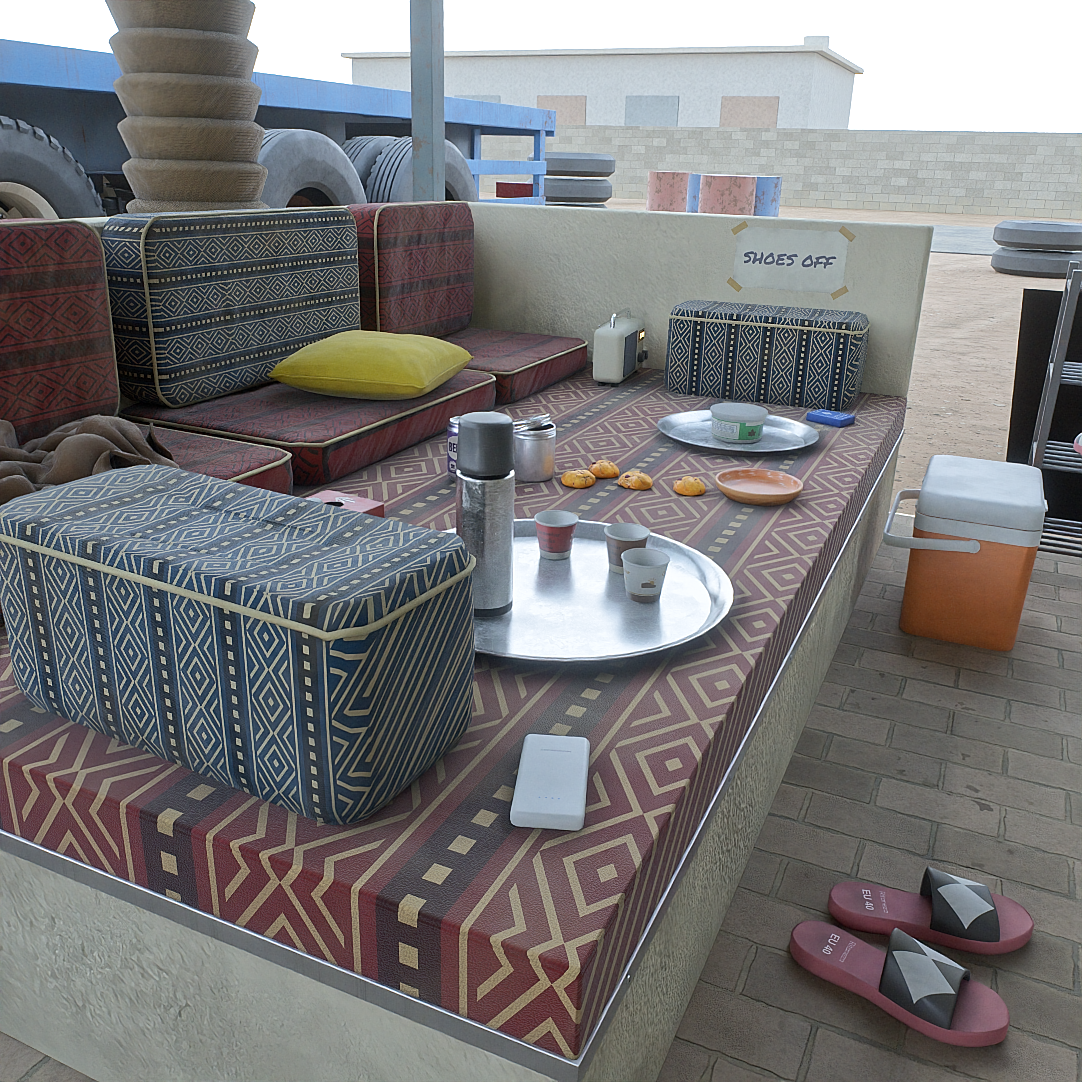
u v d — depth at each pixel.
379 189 6.039
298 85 5.876
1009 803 1.687
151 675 0.966
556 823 0.911
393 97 6.747
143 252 1.837
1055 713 1.973
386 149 6.155
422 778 0.986
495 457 1.247
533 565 1.505
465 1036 0.830
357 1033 0.908
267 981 0.940
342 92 6.252
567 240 2.965
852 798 1.688
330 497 1.548
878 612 2.398
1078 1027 1.248
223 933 0.925
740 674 1.206
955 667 2.144
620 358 2.669
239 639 0.887
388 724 0.899
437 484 1.869
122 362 1.947
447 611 0.951
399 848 0.886
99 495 1.098
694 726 1.092
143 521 1.044
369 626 0.846
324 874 0.852
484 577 1.299
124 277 1.874
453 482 1.883
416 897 0.828
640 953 0.913
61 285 1.685
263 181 3.273
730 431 2.185
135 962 1.024
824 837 1.588
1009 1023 1.251
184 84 2.956
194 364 1.995
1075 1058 1.205
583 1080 0.853
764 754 1.485
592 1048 0.814
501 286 3.100
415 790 0.967
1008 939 1.382
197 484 1.136
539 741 1.025
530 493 1.834
